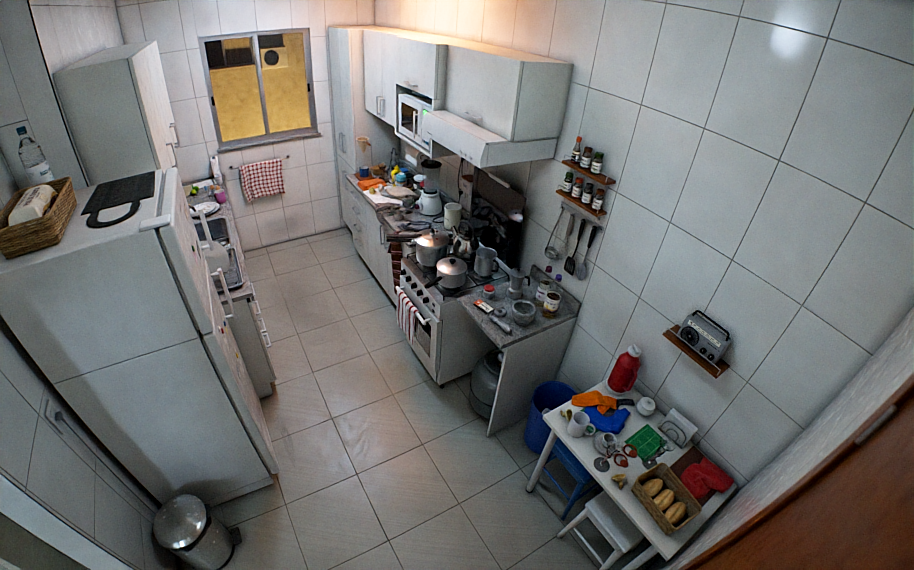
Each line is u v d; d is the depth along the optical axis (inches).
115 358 49.92
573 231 82.30
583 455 66.13
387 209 117.01
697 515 57.46
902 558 7.73
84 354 46.83
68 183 45.19
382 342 124.97
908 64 28.42
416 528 81.89
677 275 63.67
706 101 50.42
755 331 53.83
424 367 118.27
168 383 57.20
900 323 35.37
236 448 73.32
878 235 36.36
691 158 55.43
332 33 123.87
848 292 40.97
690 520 53.48
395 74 96.91
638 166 64.12
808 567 13.09
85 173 54.40
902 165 32.15
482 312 85.87
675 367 68.80
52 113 46.42
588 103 68.75
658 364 72.13
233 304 84.85
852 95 34.45
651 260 67.52
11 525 42.71
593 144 70.90
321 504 84.06
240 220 150.54
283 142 142.52
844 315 41.97
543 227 90.24
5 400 36.13
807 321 46.55
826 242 42.03
